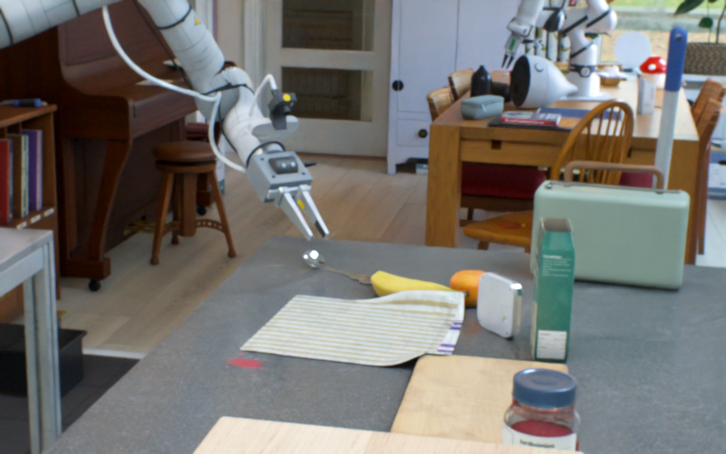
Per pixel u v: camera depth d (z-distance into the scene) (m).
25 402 3.573
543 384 1.053
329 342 1.475
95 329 4.252
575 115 4.576
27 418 3.455
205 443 0.770
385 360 1.414
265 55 7.762
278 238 1.993
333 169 7.350
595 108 3.707
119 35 5.048
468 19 6.925
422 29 6.991
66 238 4.635
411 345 1.471
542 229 1.415
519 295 1.491
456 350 1.463
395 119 7.153
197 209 6.030
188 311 4.482
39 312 1.909
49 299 1.916
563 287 1.402
